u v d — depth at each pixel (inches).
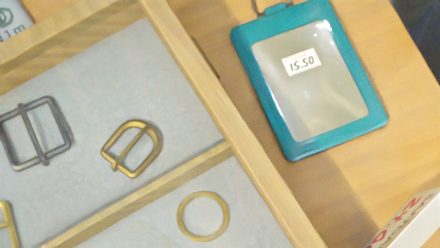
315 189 19.26
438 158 19.38
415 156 19.41
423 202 17.79
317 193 19.23
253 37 20.00
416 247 18.62
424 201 17.79
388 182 19.26
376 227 18.99
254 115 19.76
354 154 19.45
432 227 18.57
